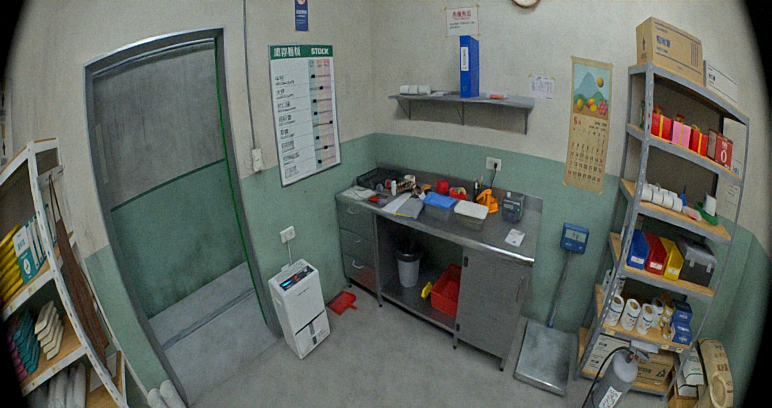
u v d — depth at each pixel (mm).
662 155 911
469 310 1608
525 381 1411
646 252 887
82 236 601
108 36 580
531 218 1628
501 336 1480
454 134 2033
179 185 2117
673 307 774
